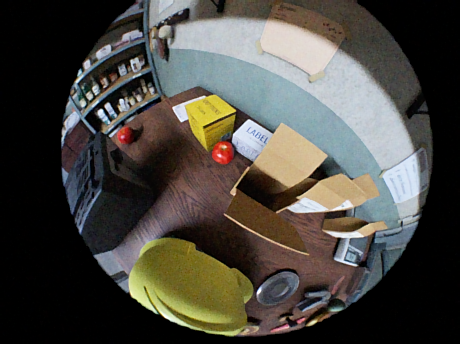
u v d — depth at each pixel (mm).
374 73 77
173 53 393
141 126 269
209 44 269
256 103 360
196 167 254
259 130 289
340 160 277
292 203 124
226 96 425
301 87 230
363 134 179
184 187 219
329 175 346
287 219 231
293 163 129
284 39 158
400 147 88
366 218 207
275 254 176
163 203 184
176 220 174
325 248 188
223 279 84
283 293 97
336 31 74
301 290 103
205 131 209
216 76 374
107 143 81
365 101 134
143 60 569
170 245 104
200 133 232
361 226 116
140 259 52
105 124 510
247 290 102
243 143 262
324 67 155
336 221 197
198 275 70
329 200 134
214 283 68
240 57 262
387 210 159
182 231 165
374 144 162
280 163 139
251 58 248
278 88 272
